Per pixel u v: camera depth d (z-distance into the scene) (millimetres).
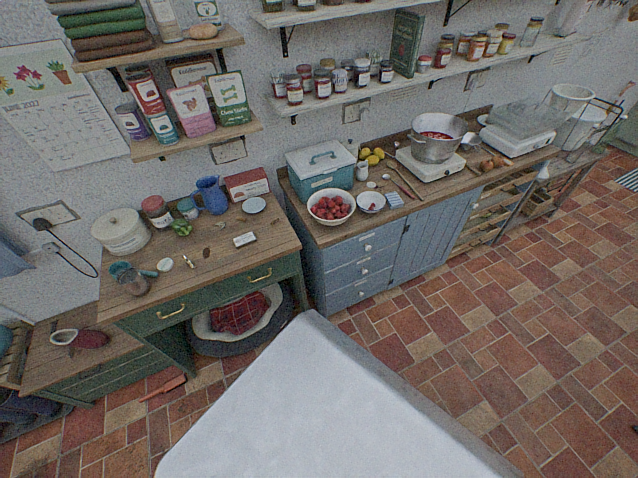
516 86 1896
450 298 2010
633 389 1596
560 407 1552
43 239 1239
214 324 1808
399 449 687
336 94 1181
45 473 1448
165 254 1214
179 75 973
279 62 1160
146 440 1525
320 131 1473
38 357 1383
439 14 1315
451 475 652
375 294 2053
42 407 1526
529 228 2414
